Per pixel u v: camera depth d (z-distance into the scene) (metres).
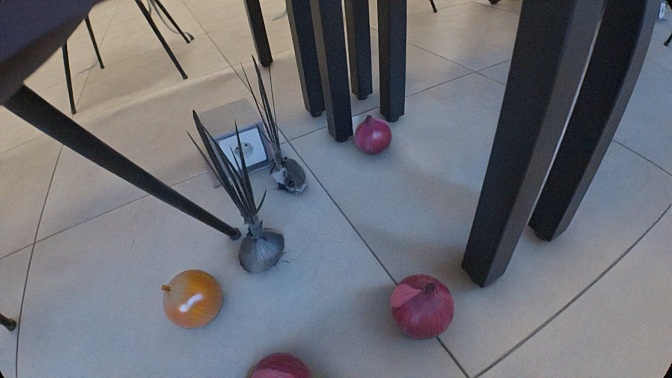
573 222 0.506
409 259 0.496
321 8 0.545
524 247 0.485
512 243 0.385
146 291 0.504
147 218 0.632
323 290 0.474
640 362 0.333
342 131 0.719
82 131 0.267
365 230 0.548
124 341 0.442
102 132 0.940
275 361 0.337
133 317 0.471
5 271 0.563
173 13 2.161
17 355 0.428
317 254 0.523
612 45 0.290
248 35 1.468
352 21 0.740
